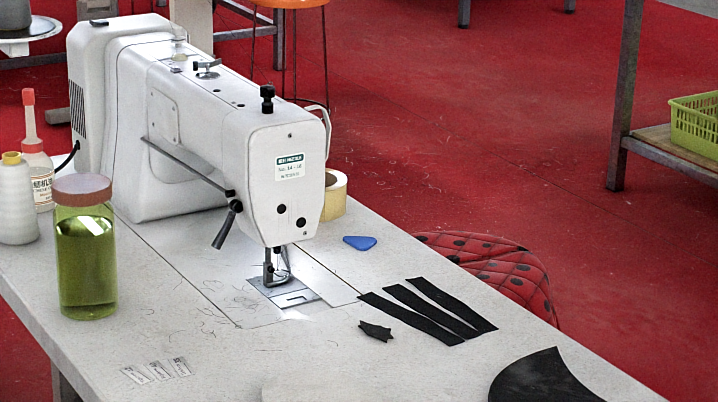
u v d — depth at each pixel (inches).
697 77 208.10
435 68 209.48
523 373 57.86
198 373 58.14
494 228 149.49
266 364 59.03
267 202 62.51
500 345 61.21
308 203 63.82
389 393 56.91
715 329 127.47
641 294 134.34
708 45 226.48
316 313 63.83
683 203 157.91
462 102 193.17
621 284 136.45
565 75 207.47
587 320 128.63
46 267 68.00
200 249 70.55
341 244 71.58
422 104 191.84
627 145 157.42
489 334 62.21
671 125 154.30
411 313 63.89
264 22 207.33
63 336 61.06
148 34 75.98
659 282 137.11
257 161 61.42
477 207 155.27
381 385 57.53
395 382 57.80
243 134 61.32
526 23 237.93
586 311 130.45
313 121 62.38
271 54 214.97
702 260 142.55
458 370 58.92
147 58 71.45
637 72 209.97
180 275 67.47
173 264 68.70
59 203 60.41
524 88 200.43
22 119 181.47
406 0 252.52
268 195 62.41
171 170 72.62
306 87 198.40
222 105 64.13
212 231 72.84
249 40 222.77
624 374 58.92
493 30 232.71
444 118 186.03
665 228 150.59
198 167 73.51
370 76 204.52
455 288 66.78
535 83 203.02
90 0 177.02
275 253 66.00
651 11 248.69
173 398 56.11
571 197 158.93
